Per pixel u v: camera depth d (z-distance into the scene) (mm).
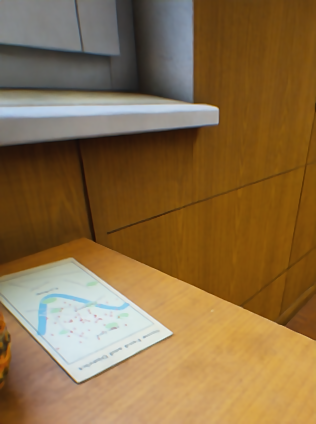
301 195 1264
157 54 638
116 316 380
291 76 913
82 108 460
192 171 721
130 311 390
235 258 1015
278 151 1001
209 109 639
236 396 316
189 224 776
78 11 531
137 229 650
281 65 855
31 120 397
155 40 628
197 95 655
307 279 1726
